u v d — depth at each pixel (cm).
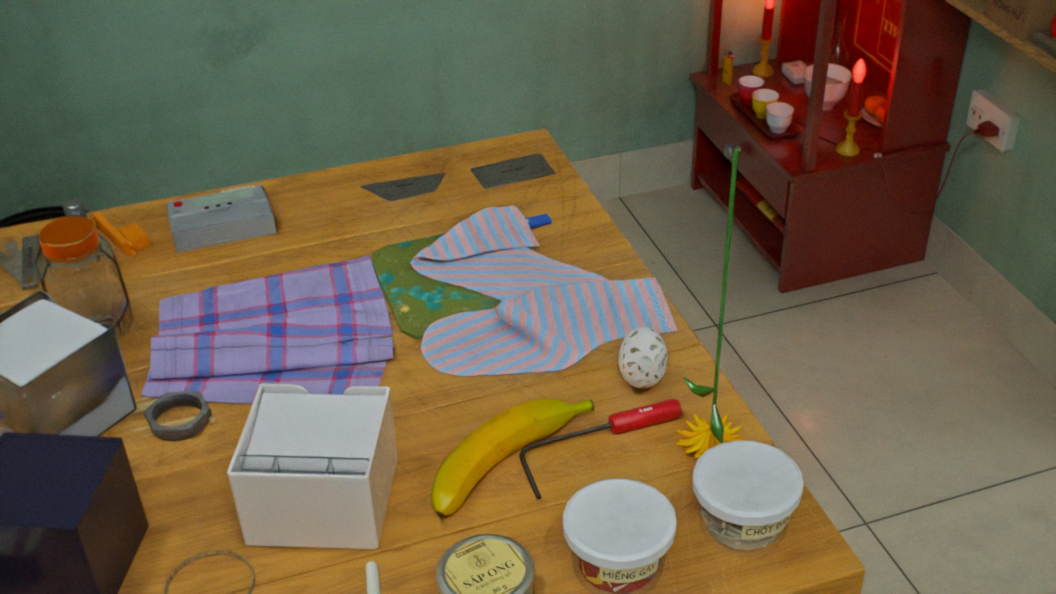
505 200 140.3
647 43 281.0
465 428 110.6
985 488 224.9
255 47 249.8
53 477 92.6
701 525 101.4
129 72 243.8
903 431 236.9
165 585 96.0
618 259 131.1
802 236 263.8
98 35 237.7
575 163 292.6
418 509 102.9
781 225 280.5
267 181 143.7
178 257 131.7
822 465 229.7
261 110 257.9
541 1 265.9
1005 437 235.4
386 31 257.6
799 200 257.7
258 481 95.2
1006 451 232.5
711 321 263.9
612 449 108.4
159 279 128.6
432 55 264.3
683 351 119.0
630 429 109.6
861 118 271.2
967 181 260.1
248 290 126.5
